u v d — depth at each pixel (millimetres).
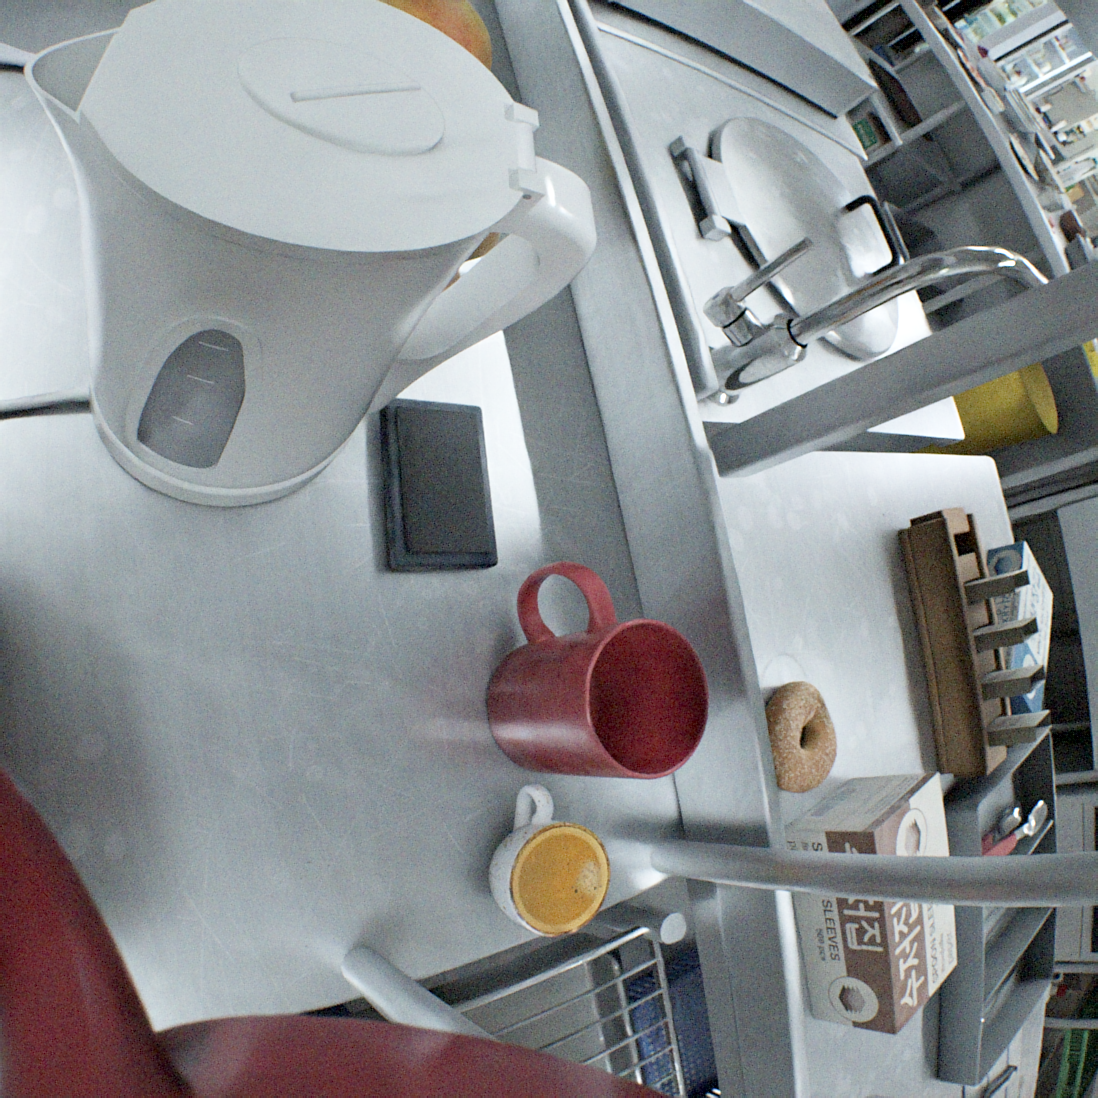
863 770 589
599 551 480
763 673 541
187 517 342
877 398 365
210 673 331
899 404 355
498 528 443
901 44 3418
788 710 512
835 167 882
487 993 413
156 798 300
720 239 646
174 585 331
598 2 697
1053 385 2225
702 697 374
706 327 602
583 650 351
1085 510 1736
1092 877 208
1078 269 255
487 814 394
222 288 177
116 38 142
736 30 767
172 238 158
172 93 150
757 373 540
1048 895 224
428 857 368
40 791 267
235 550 353
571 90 496
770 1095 415
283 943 312
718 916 466
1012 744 606
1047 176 1905
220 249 161
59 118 141
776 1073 412
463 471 421
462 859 378
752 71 855
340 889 338
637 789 453
